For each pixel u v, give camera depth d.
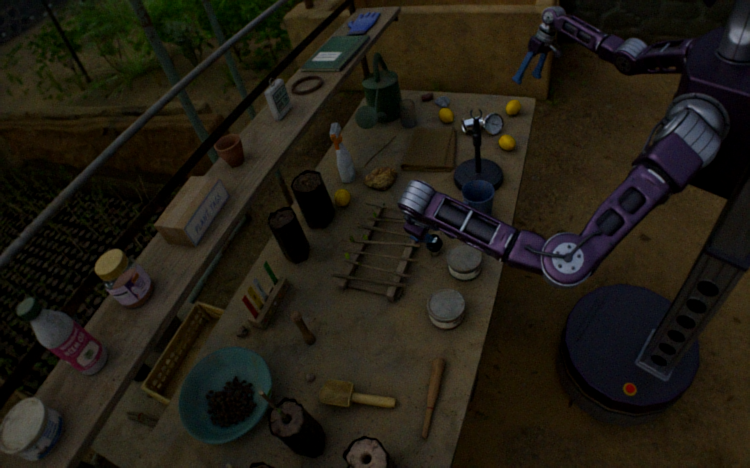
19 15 10.127
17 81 6.368
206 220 0.945
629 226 0.708
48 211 0.640
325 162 1.705
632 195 0.725
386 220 1.357
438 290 1.142
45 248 3.012
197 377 1.096
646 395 1.373
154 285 0.867
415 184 0.860
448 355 1.071
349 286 1.264
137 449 1.494
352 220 1.458
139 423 1.568
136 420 1.561
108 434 1.554
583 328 1.600
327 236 1.431
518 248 0.766
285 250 1.325
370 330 1.164
